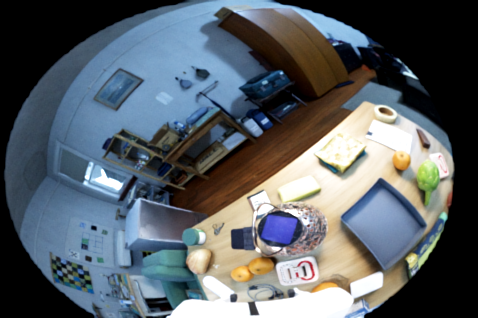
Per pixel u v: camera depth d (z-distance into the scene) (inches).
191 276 23.11
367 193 9.28
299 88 56.63
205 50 36.40
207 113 54.94
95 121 45.09
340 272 6.53
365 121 11.82
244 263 13.82
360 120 12.48
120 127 55.38
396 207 6.01
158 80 44.22
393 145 7.95
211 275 15.03
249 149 69.58
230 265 14.67
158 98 52.27
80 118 38.07
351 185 11.13
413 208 3.79
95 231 58.12
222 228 19.29
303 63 34.63
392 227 5.38
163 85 47.52
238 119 69.48
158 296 23.13
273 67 47.72
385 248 4.65
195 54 37.39
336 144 13.19
